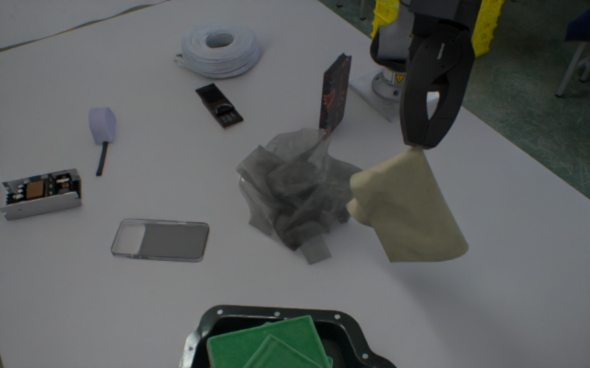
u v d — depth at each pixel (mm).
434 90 604
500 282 781
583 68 2644
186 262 817
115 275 804
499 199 889
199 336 662
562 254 812
